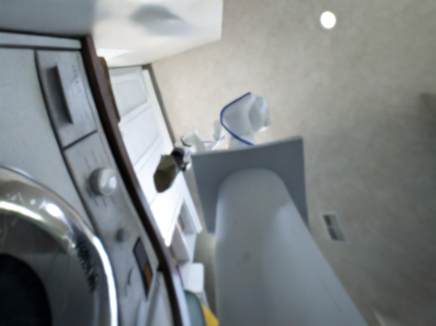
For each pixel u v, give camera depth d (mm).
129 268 324
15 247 141
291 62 1625
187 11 556
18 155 226
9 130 226
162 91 1959
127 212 390
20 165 223
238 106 558
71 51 426
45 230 156
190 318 533
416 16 1319
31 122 267
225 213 225
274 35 1660
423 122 1333
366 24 1408
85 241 180
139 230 398
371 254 1465
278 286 125
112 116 459
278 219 178
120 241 320
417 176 1360
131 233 369
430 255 1386
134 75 1575
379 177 1415
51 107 313
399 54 1349
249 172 286
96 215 306
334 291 133
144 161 1265
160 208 1220
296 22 1599
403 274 1431
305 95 1594
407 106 1349
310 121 1581
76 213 196
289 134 1638
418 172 1357
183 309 426
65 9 297
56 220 168
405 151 1366
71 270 158
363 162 1441
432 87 1313
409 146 1359
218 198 289
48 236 156
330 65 1519
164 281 425
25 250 144
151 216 442
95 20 396
